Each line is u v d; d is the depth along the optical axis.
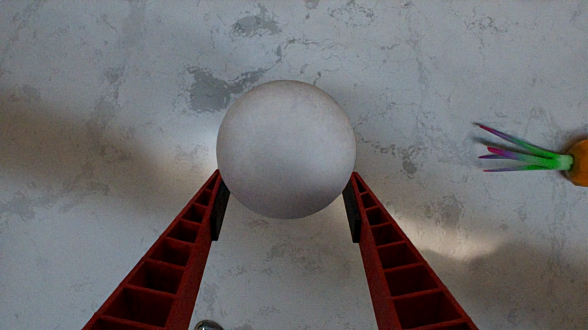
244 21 0.268
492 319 0.279
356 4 0.266
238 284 0.280
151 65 0.271
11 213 0.279
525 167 0.259
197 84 0.271
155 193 0.277
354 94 0.270
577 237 0.274
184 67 0.270
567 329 0.278
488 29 0.265
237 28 0.268
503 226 0.274
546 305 0.277
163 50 0.270
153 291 0.097
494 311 0.278
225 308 0.281
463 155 0.271
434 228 0.275
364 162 0.273
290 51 0.268
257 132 0.123
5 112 0.275
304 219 0.276
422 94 0.269
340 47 0.268
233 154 0.125
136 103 0.273
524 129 0.269
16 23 0.270
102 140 0.275
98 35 0.270
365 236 0.122
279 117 0.123
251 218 0.277
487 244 0.275
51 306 0.284
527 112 0.268
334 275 0.278
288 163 0.123
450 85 0.268
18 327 0.285
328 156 0.124
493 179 0.272
